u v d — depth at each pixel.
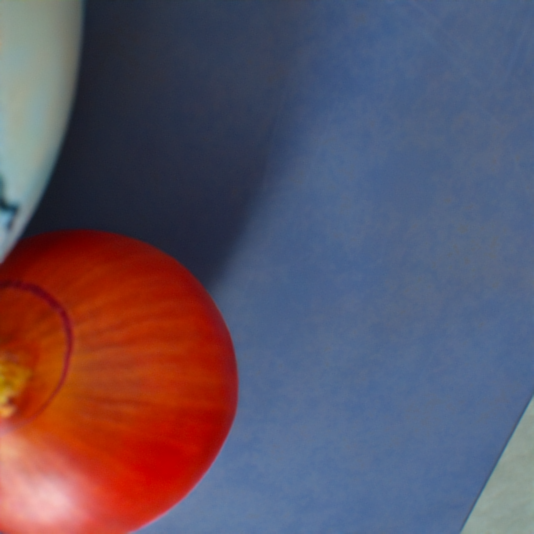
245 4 0.167
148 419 0.131
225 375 0.150
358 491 0.250
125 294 0.137
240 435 0.228
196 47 0.169
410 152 0.193
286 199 0.192
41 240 0.147
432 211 0.203
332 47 0.175
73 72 0.095
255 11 0.168
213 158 0.183
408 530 0.265
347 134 0.187
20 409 0.119
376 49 0.178
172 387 0.135
